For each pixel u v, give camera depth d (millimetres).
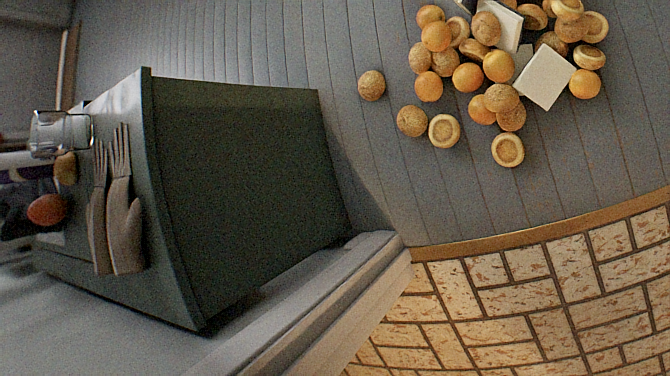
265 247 332
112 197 145
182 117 264
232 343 146
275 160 449
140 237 149
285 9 705
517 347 539
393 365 514
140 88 197
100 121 187
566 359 529
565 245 596
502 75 584
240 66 677
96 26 738
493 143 609
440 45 595
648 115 646
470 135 644
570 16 577
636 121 644
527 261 590
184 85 282
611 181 622
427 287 574
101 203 146
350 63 675
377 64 674
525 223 607
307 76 671
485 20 586
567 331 549
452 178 627
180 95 270
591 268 584
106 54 700
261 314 230
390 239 565
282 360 170
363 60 676
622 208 607
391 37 685
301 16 700
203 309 165
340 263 419
